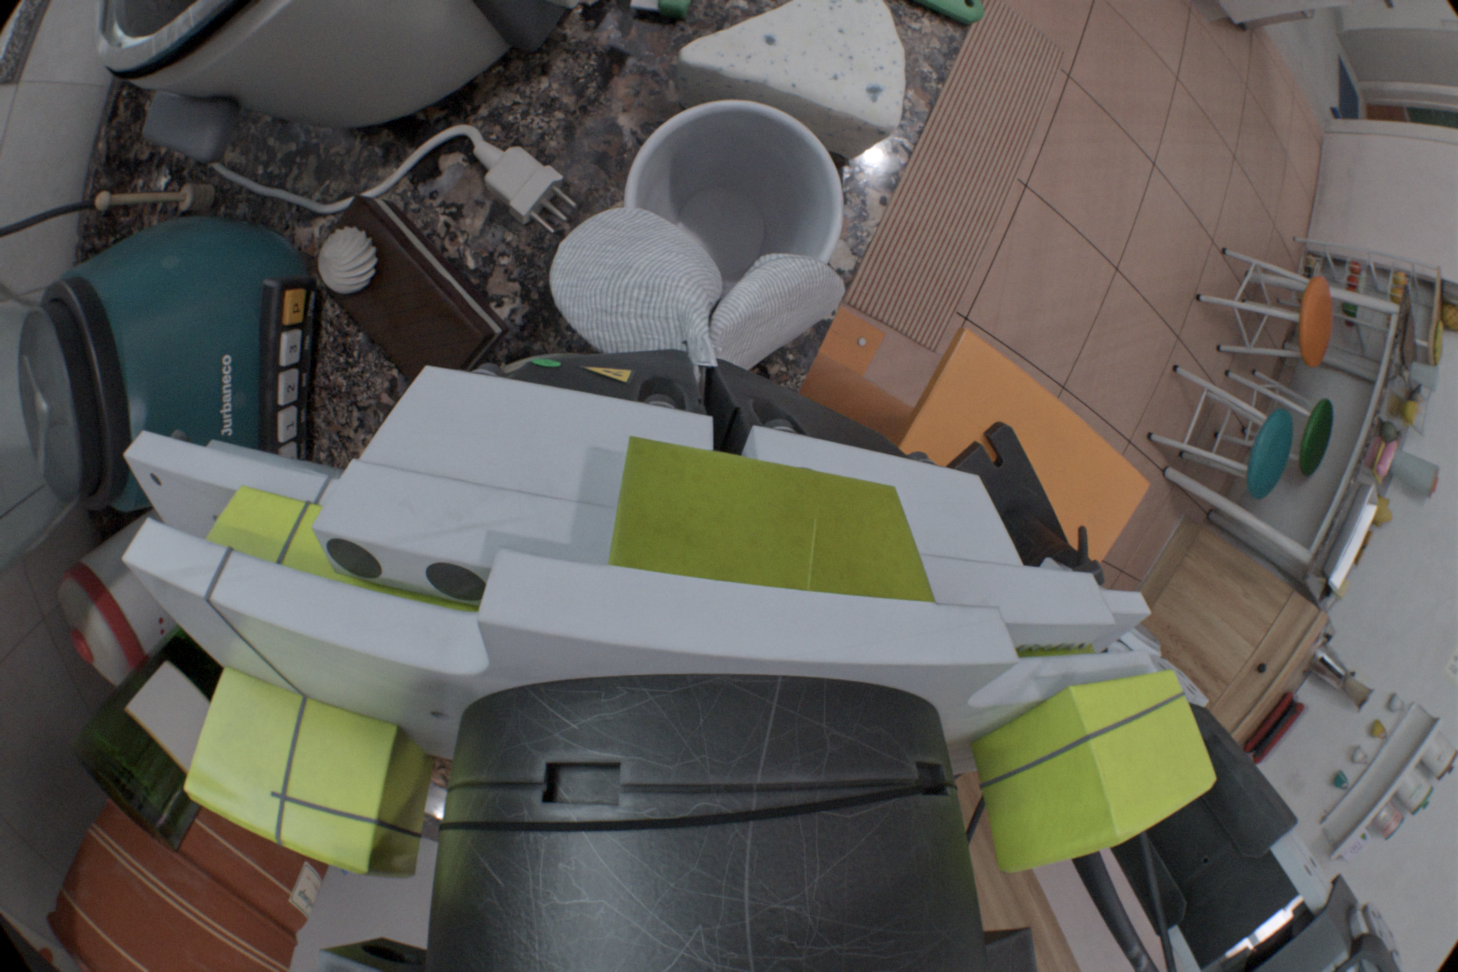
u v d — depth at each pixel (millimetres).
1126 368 1272
